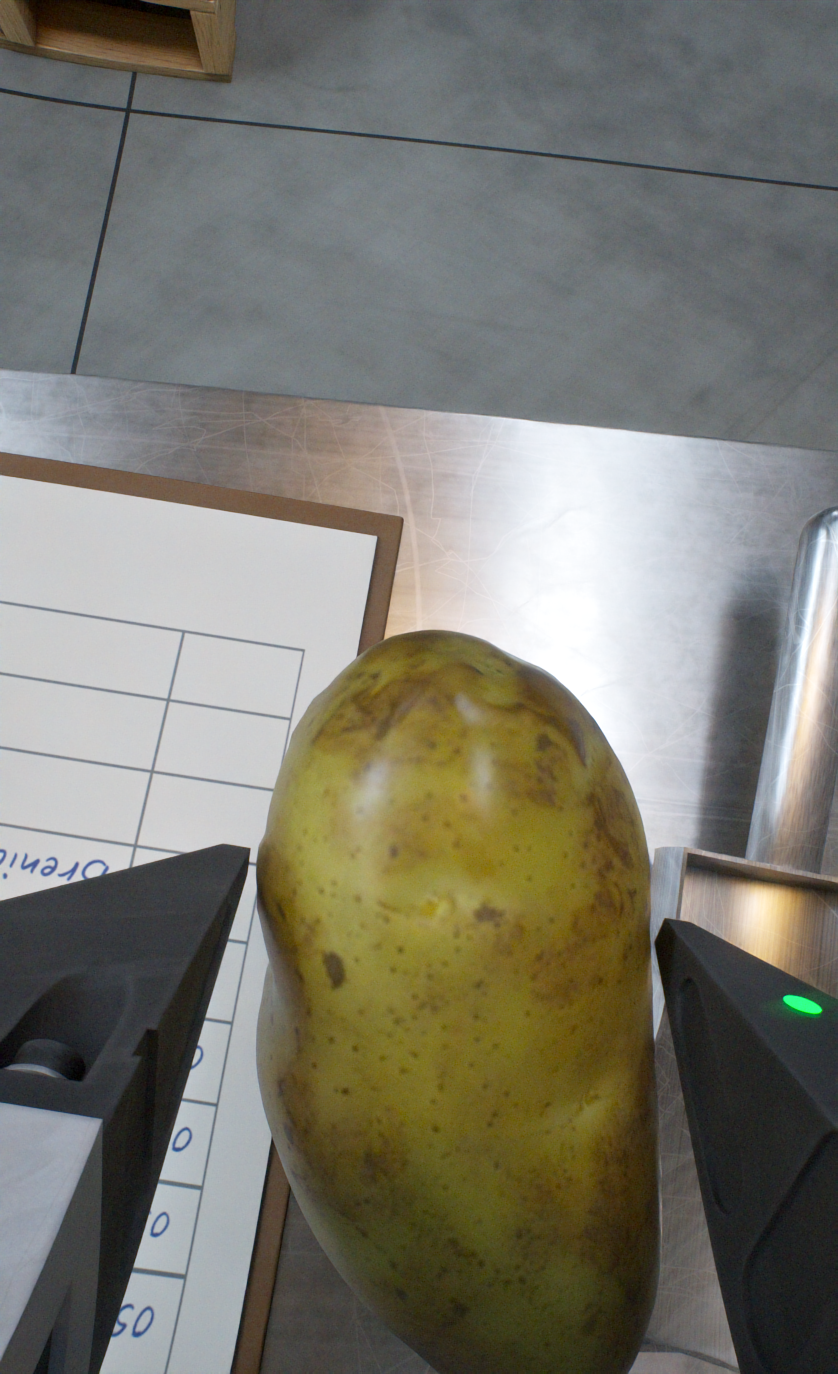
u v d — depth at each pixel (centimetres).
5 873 20.1
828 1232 7.7
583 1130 10.8
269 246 127.9
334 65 136.1
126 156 130.2
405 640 12.1
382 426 23.7
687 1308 19.2
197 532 22.2
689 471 23.9
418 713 10.9
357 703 11.4
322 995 10.4
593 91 137.7
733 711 22.4
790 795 18.8
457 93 136.1
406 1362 18.7
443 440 23.7
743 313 129.8
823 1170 7.9
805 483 24.0
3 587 21.6
